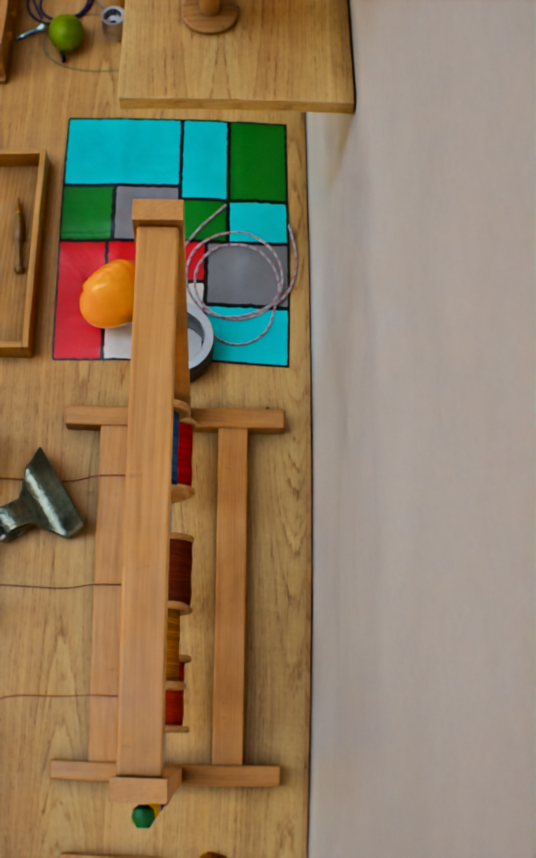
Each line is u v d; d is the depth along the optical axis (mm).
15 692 1409
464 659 574
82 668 1419
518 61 479
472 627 561
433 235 694
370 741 887
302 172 1653
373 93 954
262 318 1574
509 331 508
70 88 1706
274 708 1401
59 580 1458
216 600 1423
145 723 813
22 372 1552
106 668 1394
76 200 1639
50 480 1461
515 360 497
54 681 1414
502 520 512
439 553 656
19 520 1446
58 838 1344
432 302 697
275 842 1342
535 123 457
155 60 1086
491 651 518
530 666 449
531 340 470
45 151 1617
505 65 503
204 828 1349
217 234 1613
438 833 599
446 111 646
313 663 1402
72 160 1661
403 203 806
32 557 1468
